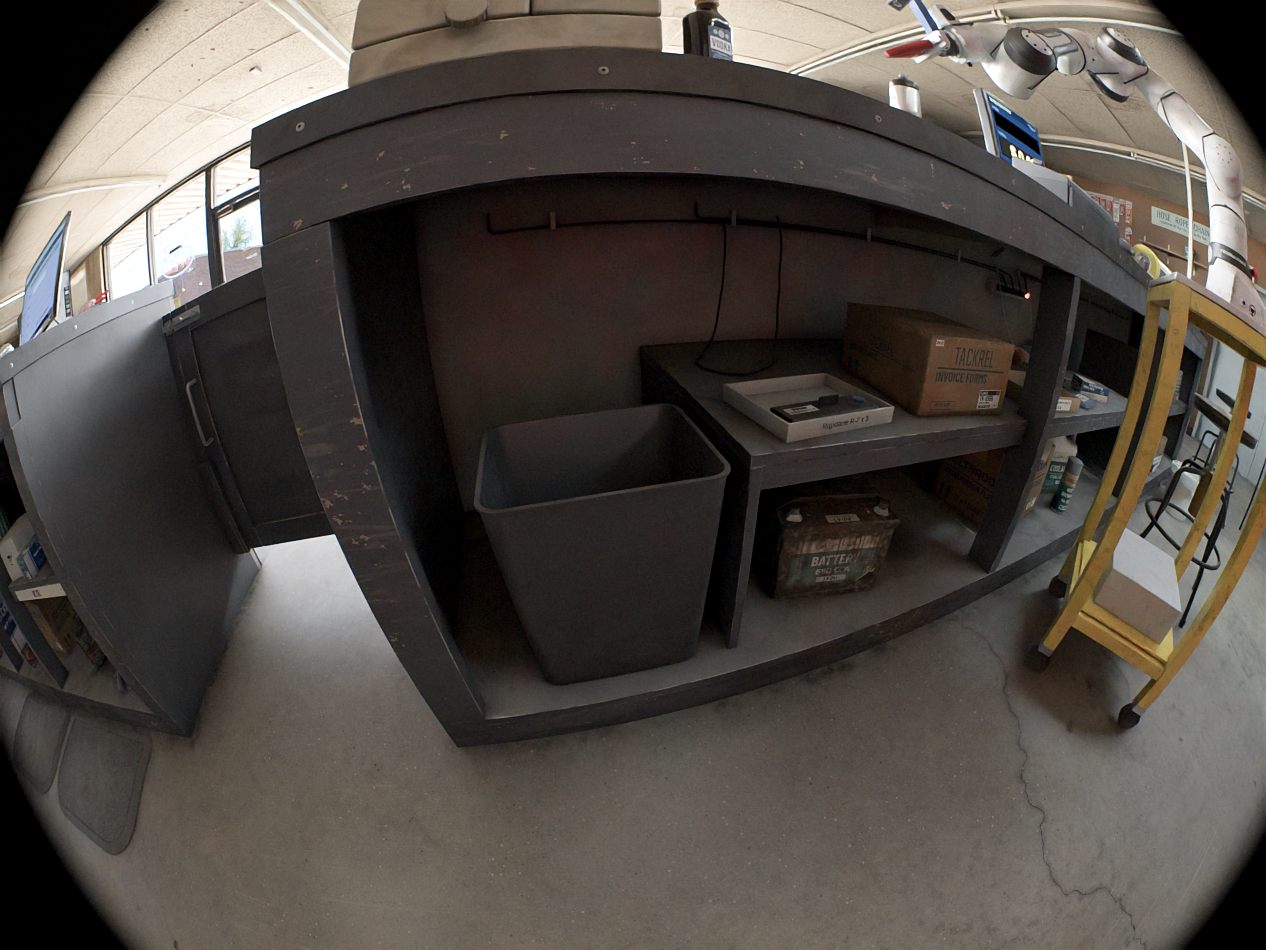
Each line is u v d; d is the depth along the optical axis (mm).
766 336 1228
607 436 817
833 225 1091
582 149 336
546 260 977
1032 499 1142
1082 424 886
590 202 928
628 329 1123
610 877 540
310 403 380
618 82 300
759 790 672
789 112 350
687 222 1004
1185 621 688
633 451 844
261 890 344
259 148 216
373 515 466
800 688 857
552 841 591
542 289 1012
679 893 515
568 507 562
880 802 614
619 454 840
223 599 890
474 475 1210
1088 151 1955
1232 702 361
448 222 859
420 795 633
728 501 739
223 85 909
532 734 757
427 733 753
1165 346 379
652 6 305
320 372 369
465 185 326
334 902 394
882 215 1066
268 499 997
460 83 262
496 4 262
